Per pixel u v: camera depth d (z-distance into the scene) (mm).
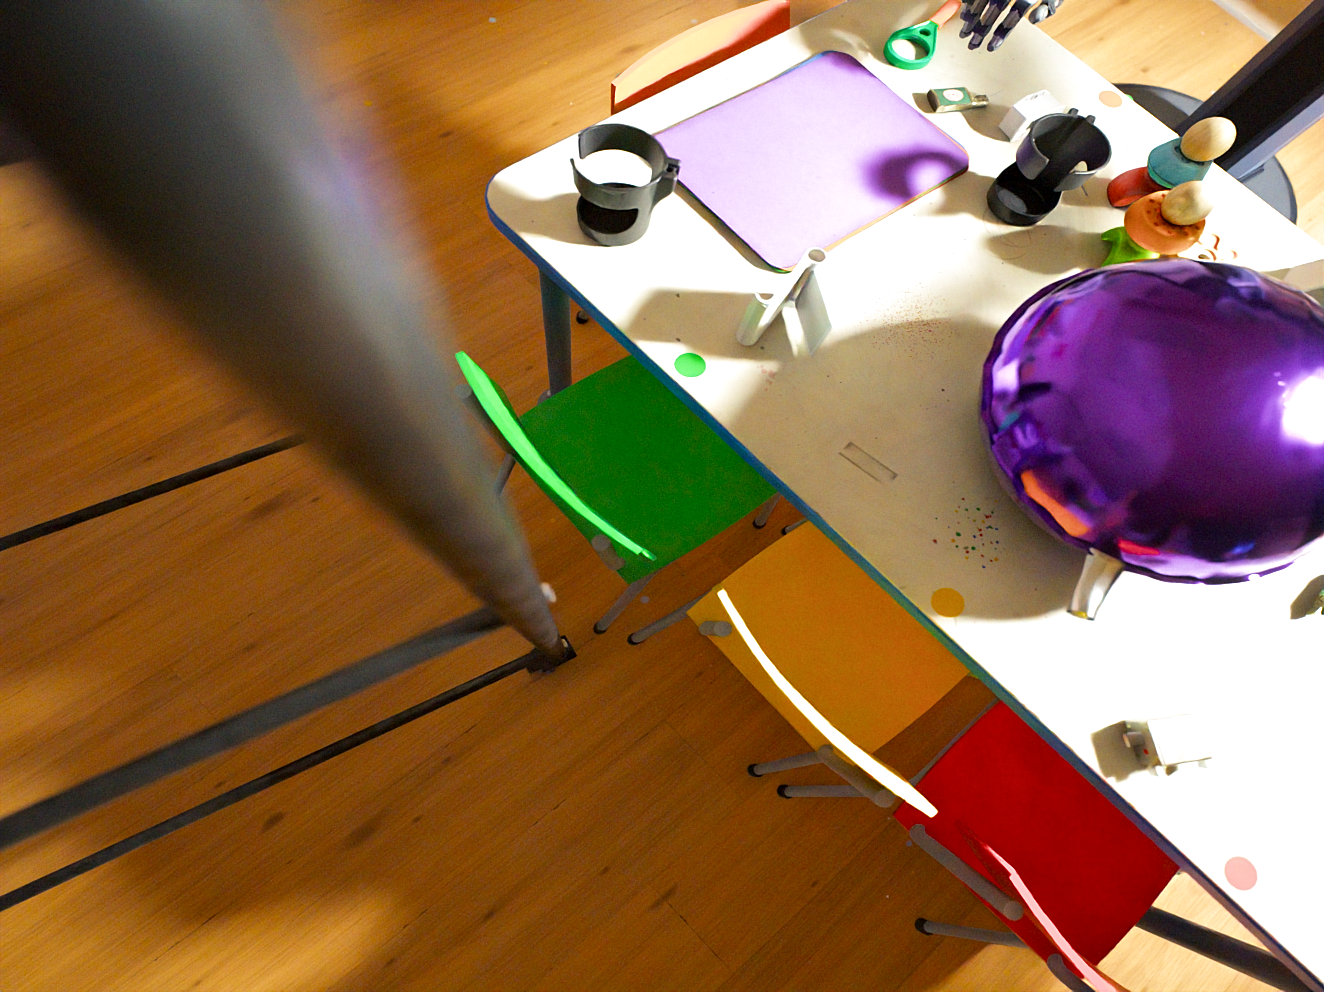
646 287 740
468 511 160
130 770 377
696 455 976
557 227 749
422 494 135
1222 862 632
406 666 413
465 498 152
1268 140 1249
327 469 120
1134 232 760
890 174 817
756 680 889
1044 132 774
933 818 862
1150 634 690
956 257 803
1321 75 1140
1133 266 616
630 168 784
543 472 672
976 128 867
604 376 987
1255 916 622
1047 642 675
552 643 692
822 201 793
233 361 79
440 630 419
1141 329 567
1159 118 1394
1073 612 601
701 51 896
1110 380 559
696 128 802
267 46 56
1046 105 846
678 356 720
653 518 938
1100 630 686
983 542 699
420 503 140
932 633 682
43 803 369
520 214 748
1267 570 618
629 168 784
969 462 724
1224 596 714
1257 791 656
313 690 400
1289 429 541
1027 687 659
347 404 92
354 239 72
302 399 88
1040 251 821
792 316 752
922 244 802
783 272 763
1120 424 553
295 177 63
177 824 868
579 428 963
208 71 53
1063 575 699
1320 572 736
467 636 421
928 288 785
